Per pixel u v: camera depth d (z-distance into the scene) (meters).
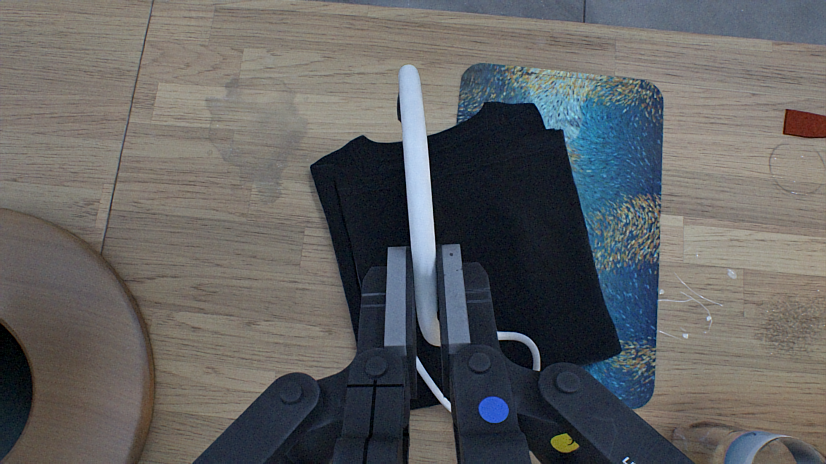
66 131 0.615
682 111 0.607
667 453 0.105
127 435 0.526
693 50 0.620
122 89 0.623
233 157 0.606
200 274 0.583
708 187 0.591
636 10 1.503
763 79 0.612
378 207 0.584
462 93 0.613
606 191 0.590
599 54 0.621
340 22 0.633
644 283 0.571
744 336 0.561
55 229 0.568
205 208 0.596
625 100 0.608
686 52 0.620
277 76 0.622
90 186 0.603
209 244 0.588
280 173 0.601
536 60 0.621
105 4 0.643
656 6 1.504
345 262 0.568
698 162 0.596
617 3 1.508
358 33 0.630
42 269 0.548
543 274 0.564
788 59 0.616
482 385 0.119
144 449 0.551
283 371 0.563
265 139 0.609
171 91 0.621
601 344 0.544
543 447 0.124
